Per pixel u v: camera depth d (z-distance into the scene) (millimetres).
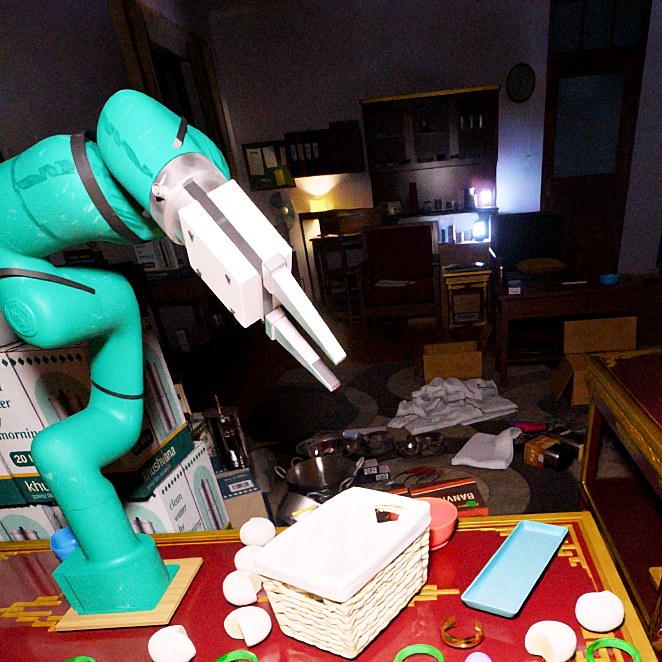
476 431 3041
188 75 5325
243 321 539
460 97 5738
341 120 6130
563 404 3283
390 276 5082
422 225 4946
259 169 6414
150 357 1219
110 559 841
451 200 6528
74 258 3319
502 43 5711
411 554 801
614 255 6897
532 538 964
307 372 4334
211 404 3867
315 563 802
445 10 5577
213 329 4157
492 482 2516
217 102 5454
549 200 6604
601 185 6499
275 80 5943
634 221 6620
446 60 5804
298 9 5605
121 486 1178
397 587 803
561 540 923
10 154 2957
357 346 4959
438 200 6441
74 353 1009
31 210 534
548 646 709
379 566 720
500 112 6046
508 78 5846
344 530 863
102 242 3760
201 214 481
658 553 1766
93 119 3716
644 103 5964
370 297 4718
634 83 5926
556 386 3311
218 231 483
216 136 5467
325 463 2448
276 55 5821
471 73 5860
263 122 6162
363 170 6251
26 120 3111
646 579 1660
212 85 5309
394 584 790
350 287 6561
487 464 2619
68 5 3508
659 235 6700
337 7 5588
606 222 6730
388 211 6483
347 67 5861
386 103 5786
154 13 4377
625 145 6266
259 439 3204
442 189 6465
